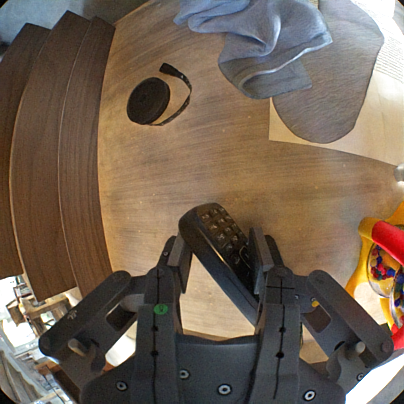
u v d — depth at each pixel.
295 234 0.121
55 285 0.128
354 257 0.100
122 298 0.063
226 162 0.139
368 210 0.095
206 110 0.142
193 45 0.140
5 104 0.084
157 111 0.151
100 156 0.201
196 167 0.149
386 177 0.085
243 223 0.137
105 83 0.197
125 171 0.183
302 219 0.118
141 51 0.168
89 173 0.191
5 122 0.091
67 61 0.132
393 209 0.083
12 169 0.096
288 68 0.105
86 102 0.178
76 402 0.272
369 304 0.089
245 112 0.129
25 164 0.110
